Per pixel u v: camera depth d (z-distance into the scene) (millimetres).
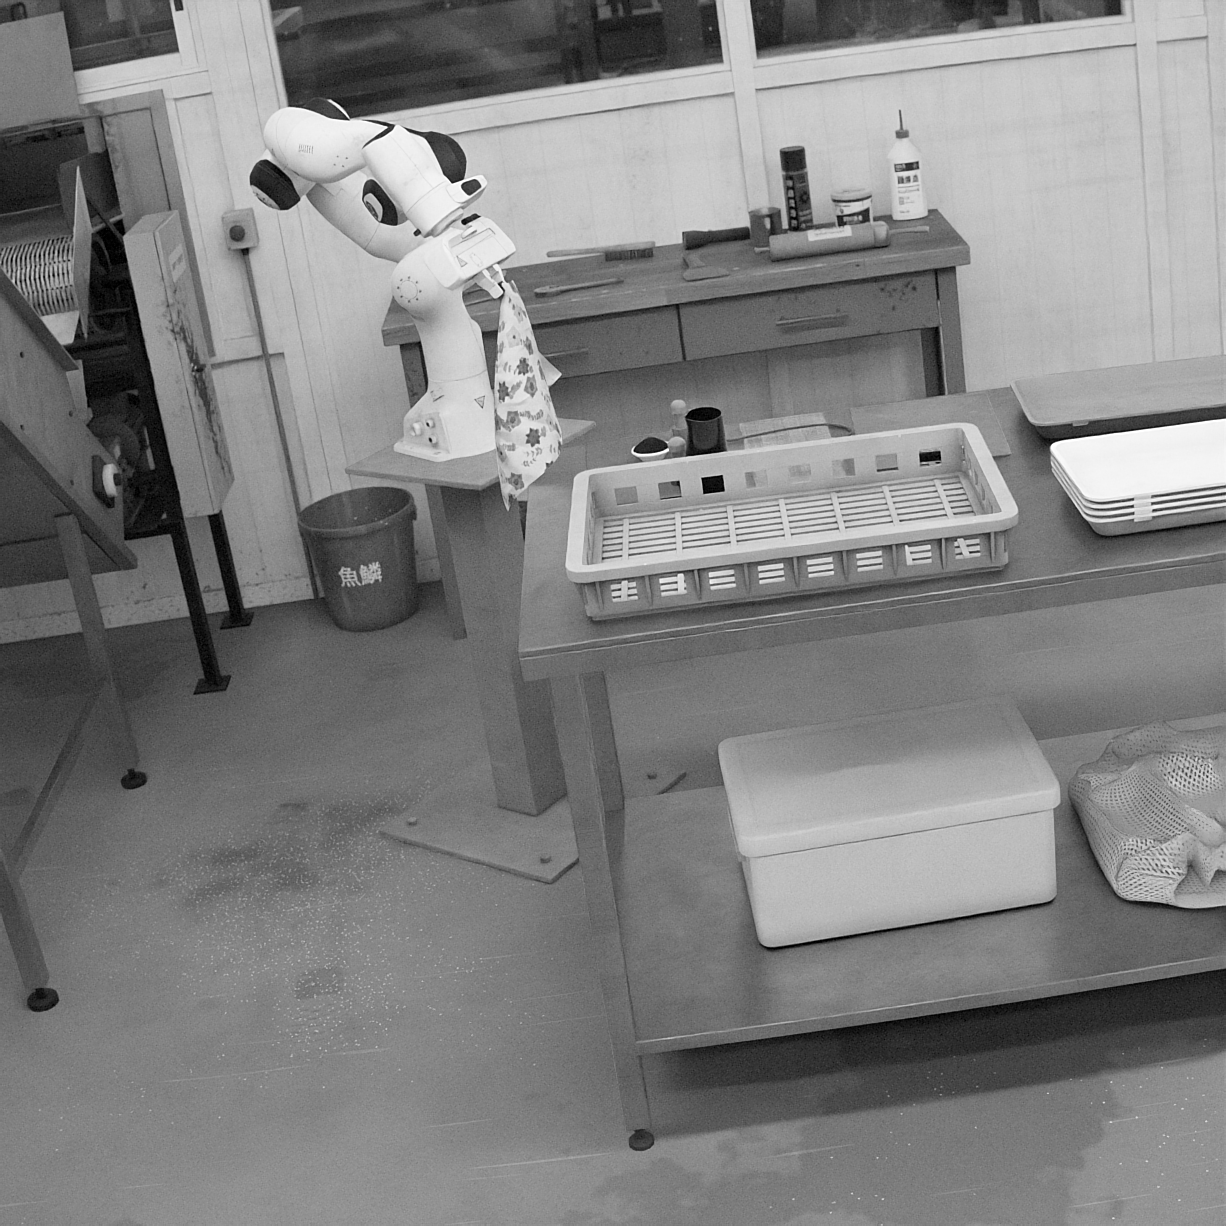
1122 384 3129
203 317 4816
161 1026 3365
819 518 2785
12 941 3405
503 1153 2921
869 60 4612
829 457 2854
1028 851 2929
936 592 2502
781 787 3027
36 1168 3024
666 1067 3065
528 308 4386
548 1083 3070
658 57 14052
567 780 2632
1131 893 2953
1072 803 3195
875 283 4409
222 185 4720
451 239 2977
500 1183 2856
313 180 3251
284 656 4807
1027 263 4838
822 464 2858
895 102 4674
